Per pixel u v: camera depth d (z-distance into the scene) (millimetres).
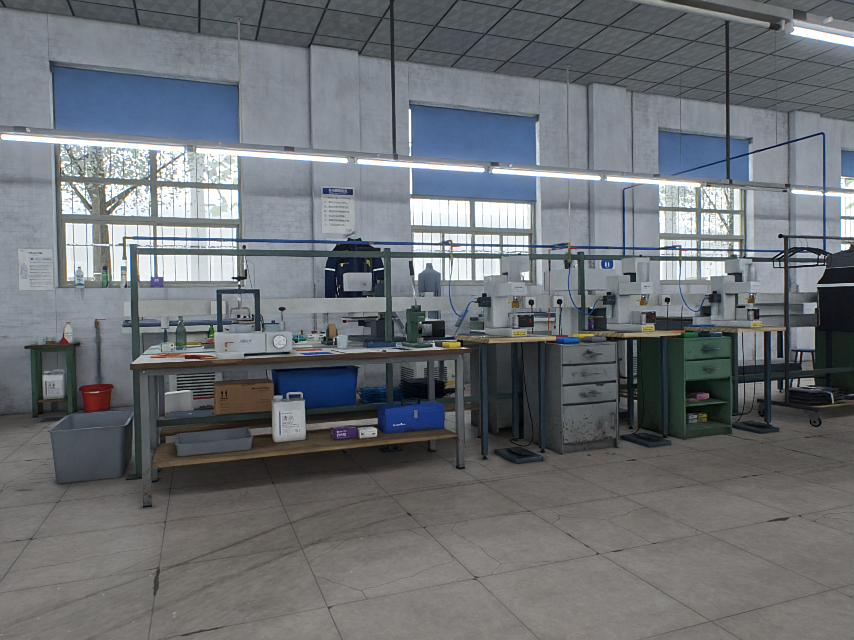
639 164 8653
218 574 2297
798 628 1850
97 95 6267
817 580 2162
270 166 6841
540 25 6510
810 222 9711
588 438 4085
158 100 6472
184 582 2235
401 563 2367
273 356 3321
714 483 3328
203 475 3669
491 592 2116
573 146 8258
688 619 1913
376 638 1836
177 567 2366
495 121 7893
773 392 6537
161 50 6429
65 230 6274
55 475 3554
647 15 6325
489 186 7873
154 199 6568
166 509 3056
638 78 8107
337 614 1983
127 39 6313
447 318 7630
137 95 6400
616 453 4025
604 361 4123
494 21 6399
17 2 5833
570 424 4033
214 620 1959
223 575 2288
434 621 1928
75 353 6179
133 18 6193
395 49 7054
